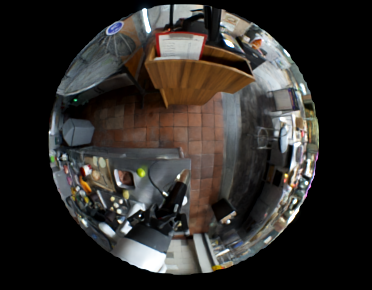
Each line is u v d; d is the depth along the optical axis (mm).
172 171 605
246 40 364
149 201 606
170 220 144
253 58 555
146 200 604
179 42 282
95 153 617
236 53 320
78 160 519
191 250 1024
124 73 625
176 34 225
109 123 1323
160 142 1411
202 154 1469
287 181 771
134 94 1292
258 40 236
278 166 1148
